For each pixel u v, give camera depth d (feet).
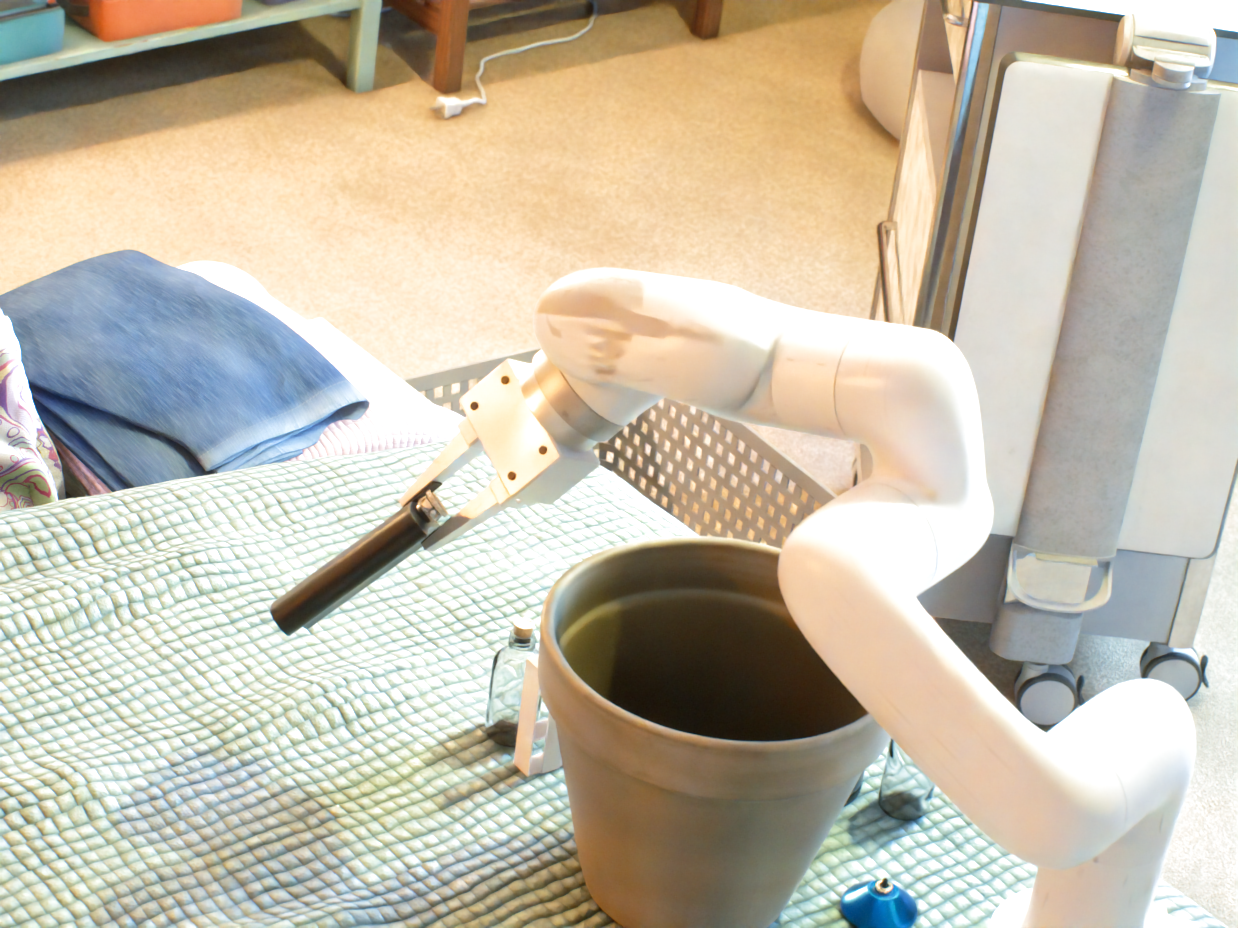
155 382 8.449
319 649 7.315
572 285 6.276
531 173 14.815
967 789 5.694
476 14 16.564
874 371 5.935
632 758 6.056
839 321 6.079
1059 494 10.396
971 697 5.659
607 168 14.969
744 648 6.724
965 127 10.077
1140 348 10.080
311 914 6.386
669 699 6.760
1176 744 5.841
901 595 5.737
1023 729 5.644
